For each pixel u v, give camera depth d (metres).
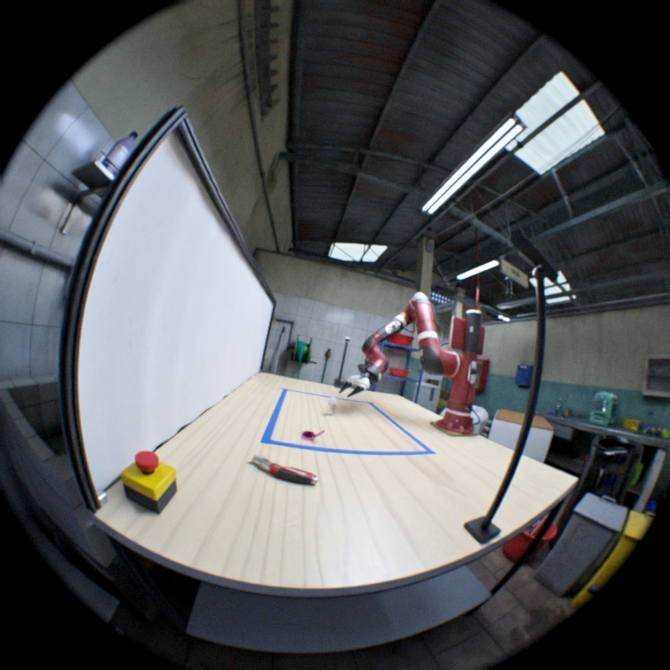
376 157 2.711
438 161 2.635
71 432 0.092
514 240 0.246
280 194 2.987
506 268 2.590
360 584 0.140
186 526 0.167
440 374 0.934
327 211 4.446
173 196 0.239
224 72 0.503
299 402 0.998
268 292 1.249
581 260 3.255
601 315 1.326
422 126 1.927
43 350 0.248
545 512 0.221
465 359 0.902
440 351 0.932
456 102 1.343
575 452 1.302
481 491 0.356
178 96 0.395
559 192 2.220
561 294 1.844
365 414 1.005
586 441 1.195
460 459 0.556
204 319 0.503
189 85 0.392
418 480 0.430
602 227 1.937
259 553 0.170
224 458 0.379
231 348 0.806
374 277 2.927
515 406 2.680
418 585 0.403
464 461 0.539
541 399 2.197
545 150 1.443
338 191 3.712
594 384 1.326
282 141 2.065
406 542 0.222
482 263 3.450
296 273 2.753
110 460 0.168
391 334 1.194
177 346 0.385
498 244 5.697
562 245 3.361
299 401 1.016
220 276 0.544
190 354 0.460
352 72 1.161
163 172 0.192
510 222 4.030
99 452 0.147
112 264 0.167
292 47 0.767
